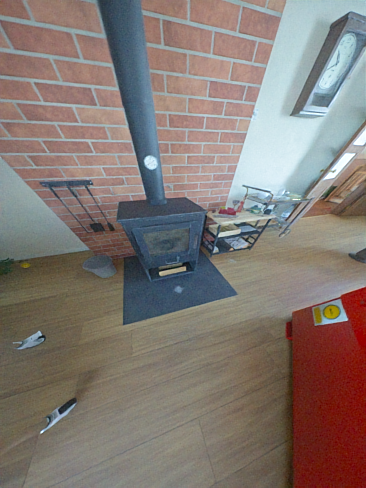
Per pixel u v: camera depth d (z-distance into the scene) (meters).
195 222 0.777
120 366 0.779
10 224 1.262
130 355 0.822
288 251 1.728
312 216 2.749
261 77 0.735
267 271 1.425
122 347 0.857
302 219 2.617
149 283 1.286
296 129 1.261
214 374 0.749
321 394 0.529
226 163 1.059
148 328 0.952
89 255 1.666
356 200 2.554
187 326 0.963
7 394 0.687
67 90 0.607
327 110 1.121
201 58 0.634
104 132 0.744
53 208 0.987
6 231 1.303
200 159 0.986
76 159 0.804
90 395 0.684
